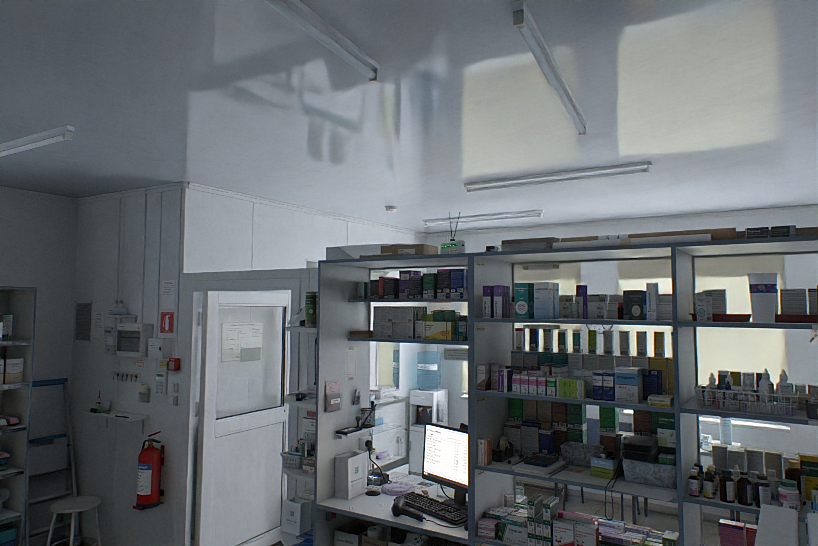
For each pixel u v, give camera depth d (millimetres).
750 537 2300
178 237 4290
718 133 3057
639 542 2294
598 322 2283
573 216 5758
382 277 3147
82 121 2927
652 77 2325
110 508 4547
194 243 4343
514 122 2877
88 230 4916
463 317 3013
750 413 2028
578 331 2697
